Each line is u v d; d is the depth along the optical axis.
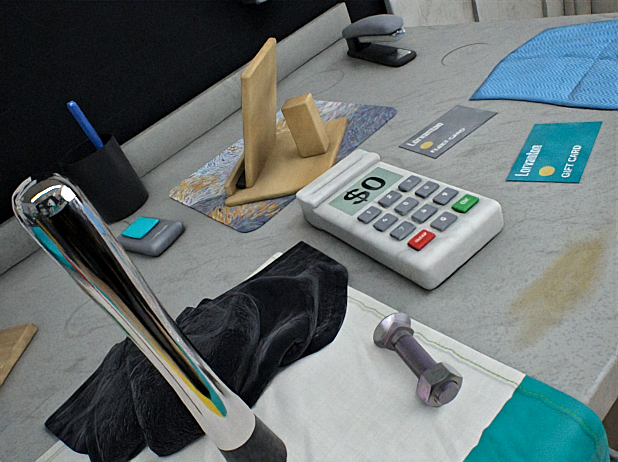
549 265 0.323
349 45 0.773
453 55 0.641
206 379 0.236
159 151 0.723
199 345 0.323
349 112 0.620
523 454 0.241
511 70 0.547
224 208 0.547
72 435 0.357
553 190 0.377
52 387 0.419
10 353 0.464
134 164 0.705
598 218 0.339
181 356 0.224
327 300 0.364
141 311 0.206
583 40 0.539
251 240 0.480
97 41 0.651
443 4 1.268
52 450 0.360
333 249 0.422
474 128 0.485
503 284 0.325
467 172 0.435
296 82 0.786
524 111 0.477
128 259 0.202
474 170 0.434
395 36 0.659
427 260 0.327
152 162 0.721
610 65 0.481
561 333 0.283
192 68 0.739
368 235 0.371
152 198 0.645
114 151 0.600
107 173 0.594
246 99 0.475
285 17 0.815
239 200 0.533
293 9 0.820
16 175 0.632
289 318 0.338
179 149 0.742
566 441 0.240
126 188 0.615
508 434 0.251
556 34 0.574
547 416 0.250
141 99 0.705
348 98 0.660
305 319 0.328
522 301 0.310
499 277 0.331
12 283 0.605
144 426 0.297
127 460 0.328
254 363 0.328
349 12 0.893
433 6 1.248
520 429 0.250
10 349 0.467
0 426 0.405
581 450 0.240
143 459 0.323
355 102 0.641
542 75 0.514
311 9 0.842
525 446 0.243
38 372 0.443
